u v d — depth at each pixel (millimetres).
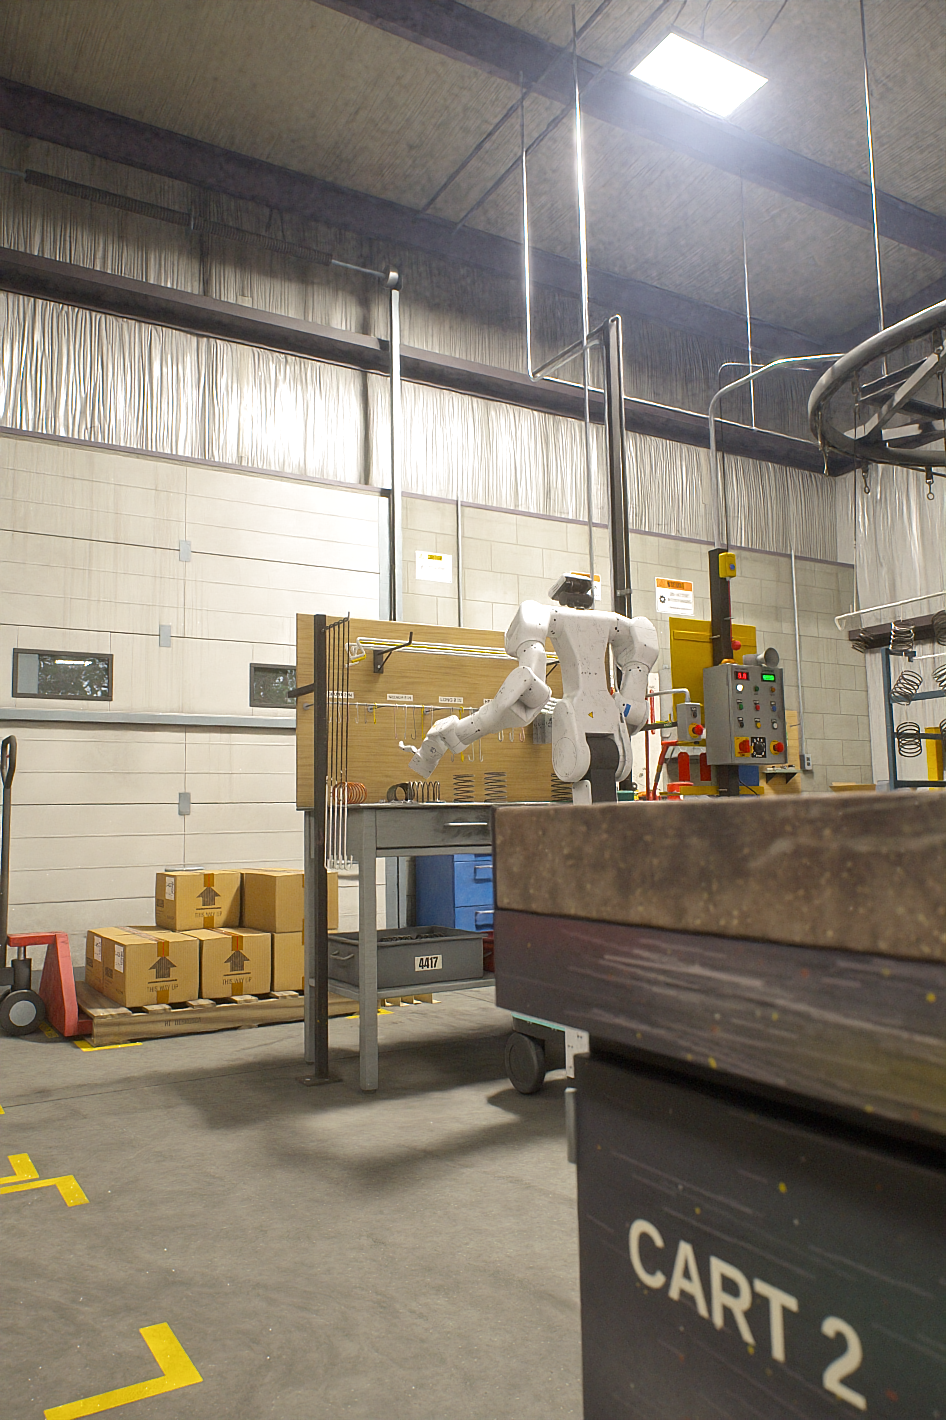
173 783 5378
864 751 8345
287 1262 1995
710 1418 615
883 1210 517
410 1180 2438
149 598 5462
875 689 8382
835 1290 540
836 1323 539
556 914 696
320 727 3521
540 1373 1577
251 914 4762
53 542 5244
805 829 511
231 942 4397
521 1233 2113
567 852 686
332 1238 2106
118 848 5204
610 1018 639
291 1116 2992
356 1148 2686
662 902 601
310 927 3672
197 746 5463
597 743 3289
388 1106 3077
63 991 4161
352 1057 3728
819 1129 557
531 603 3278
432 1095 3191
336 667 3885
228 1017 4255
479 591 6615
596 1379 711
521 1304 1803
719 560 4412
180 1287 1896
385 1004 4744
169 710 5454
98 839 5160
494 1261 1981
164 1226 2187
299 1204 2298
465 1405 1495
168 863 5320
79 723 5171
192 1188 2413
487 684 4220
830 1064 492
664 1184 658
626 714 3380
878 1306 517
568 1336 1689
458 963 3533
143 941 4281
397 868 6077
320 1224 2181
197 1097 3222
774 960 525
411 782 3995
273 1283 1905
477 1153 2626
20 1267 1997
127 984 4160
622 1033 628
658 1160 664
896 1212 510
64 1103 3183
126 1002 4155
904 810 461
